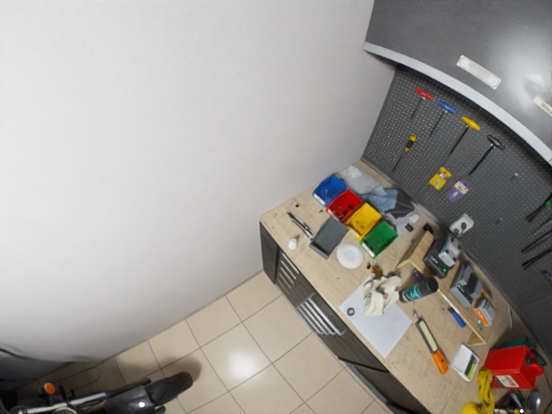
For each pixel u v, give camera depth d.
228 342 1.213
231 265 1.114
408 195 1.062
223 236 0.838
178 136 0.405
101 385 0.744
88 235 0.370
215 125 0.453
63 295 0.379
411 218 0.966
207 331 1.244
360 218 0.949
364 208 0.950
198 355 1.115
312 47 0.442
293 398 0.976
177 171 0.468
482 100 0.324
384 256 0.824
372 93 0.791
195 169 0.505
